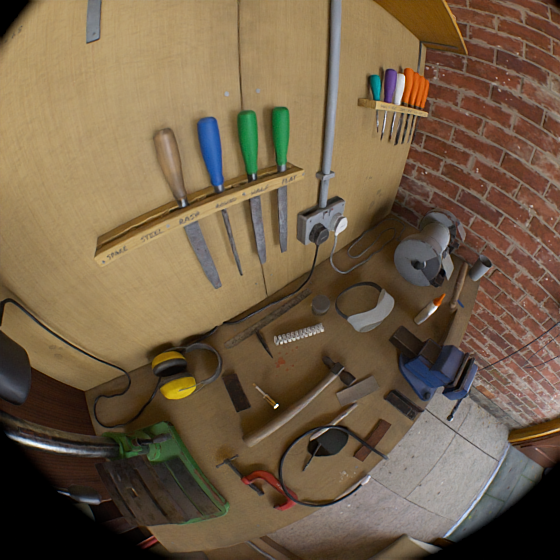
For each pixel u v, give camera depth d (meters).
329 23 0.224
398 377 0.384
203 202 0.253
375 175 0.631
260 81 0.240
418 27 0.280
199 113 0.217
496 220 0.507
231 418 0.315
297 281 0.642
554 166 0.224
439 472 0.344
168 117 0.193
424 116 0.552
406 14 0.232
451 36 0.244
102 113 0.130
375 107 0.361
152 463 0.150
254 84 0.238
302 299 0.589
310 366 0.431
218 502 0.112
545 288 0.329
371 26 0.265
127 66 0.118
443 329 0.470
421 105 0.532
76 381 0.209
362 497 0.359
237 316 0.538
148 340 0.353
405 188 0.831
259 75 0.233
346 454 0.243
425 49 0.418
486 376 0.618
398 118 0.539
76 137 0.118
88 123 0.122
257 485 0.178
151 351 0.376
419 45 0.386
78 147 0.126
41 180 0.099
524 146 0.311
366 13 0.235
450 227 0.612
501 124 0.356
